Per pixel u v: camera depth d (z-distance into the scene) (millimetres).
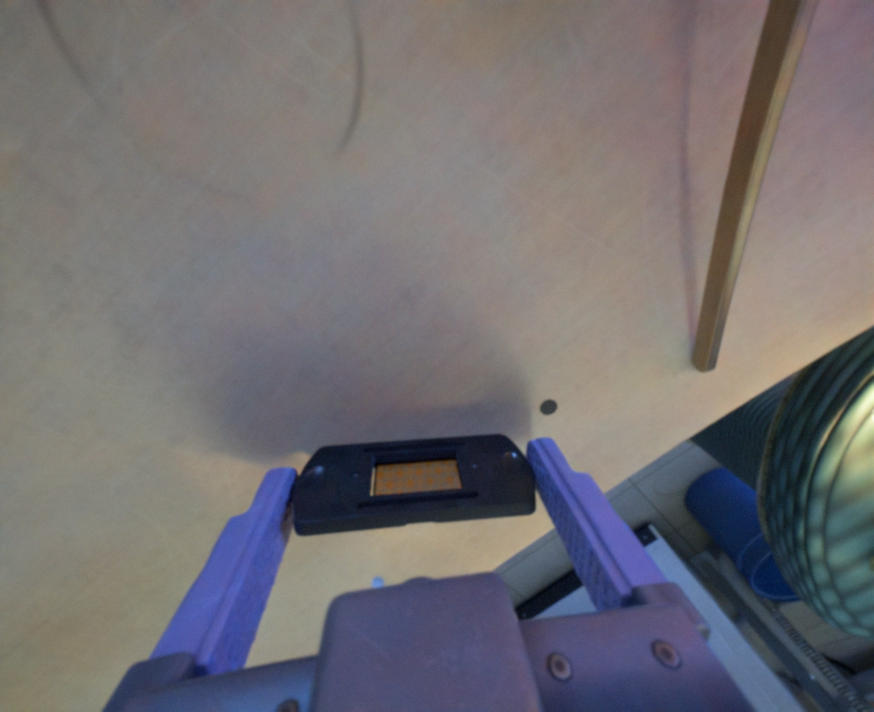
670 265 155
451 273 147
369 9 114
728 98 133
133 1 109
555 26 120
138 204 128
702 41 126
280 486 143
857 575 376
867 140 144
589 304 158
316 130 124
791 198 149
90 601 196
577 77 126
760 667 1052
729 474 1362
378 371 161
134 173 124
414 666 55
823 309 171
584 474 139
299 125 123
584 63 124
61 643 204
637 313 162
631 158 137
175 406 158
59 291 136
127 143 121
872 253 162
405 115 124
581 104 129
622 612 81
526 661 55
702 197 145
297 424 168
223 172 126
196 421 162
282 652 229
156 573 194
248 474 176
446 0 115
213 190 128
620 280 155
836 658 1957
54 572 186
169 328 145
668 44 125
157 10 110
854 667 1995
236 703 71
